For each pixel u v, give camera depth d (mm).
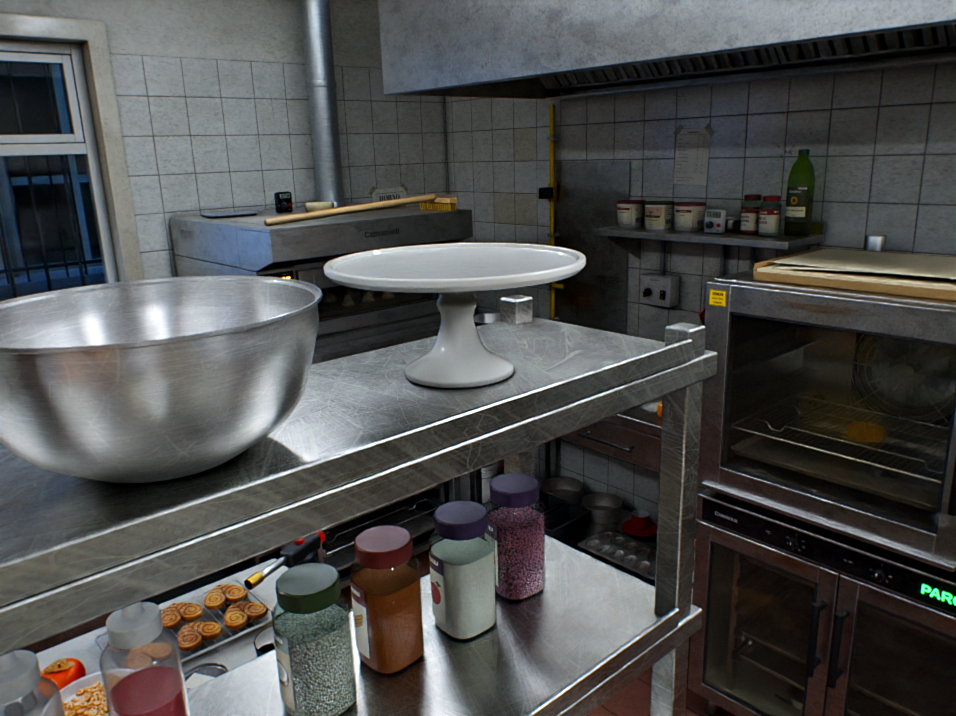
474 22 2321
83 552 384
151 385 424
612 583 905
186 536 420
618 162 3167
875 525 1871
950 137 2262
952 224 2304
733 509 2187
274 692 739
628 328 3314
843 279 1894
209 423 454
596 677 728
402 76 2633
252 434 487
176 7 2964
